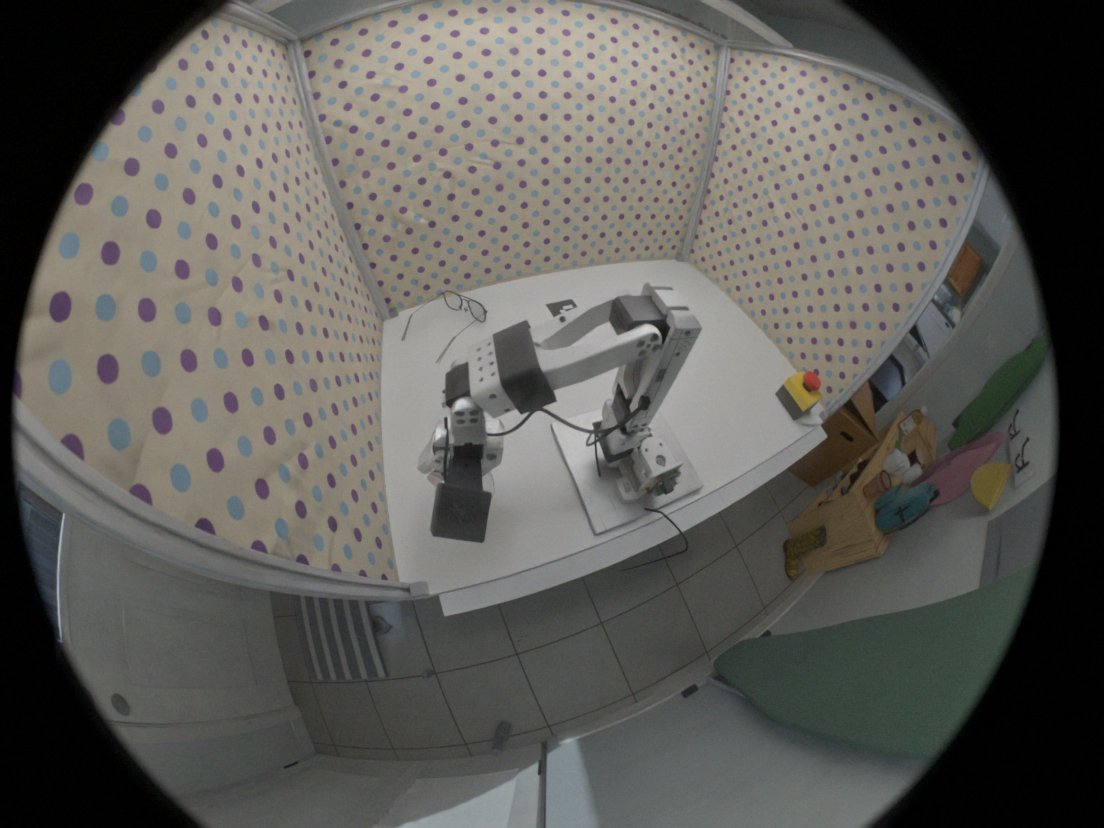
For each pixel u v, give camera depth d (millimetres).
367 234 446
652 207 571
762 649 550
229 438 132
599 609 960
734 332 556
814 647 375
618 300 189
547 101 323
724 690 553
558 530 365
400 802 309
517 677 831
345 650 841
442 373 511
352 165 321
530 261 632
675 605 938
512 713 749
